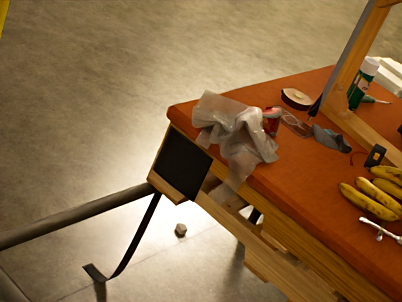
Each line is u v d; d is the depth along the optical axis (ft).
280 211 6.097
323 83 8.234
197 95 13.462
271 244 6.228
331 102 7.438
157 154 6.892
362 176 6.663
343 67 7.283
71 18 14.310
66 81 12.139
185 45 15.211
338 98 7.367
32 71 12.008
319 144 6.890
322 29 19.553
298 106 7.339
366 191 6.248
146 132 11.699
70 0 15.042
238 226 6.438
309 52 17.631
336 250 5.666
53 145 10.453
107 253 8.944
